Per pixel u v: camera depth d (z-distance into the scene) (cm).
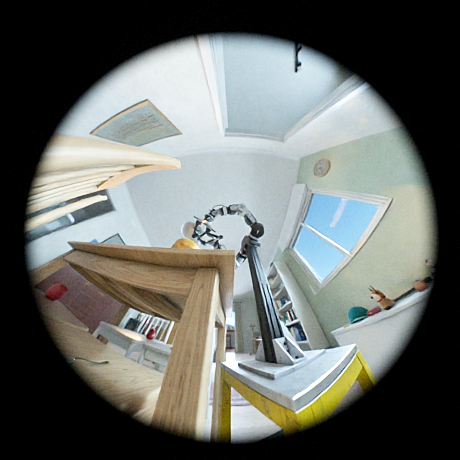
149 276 20.3
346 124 29.2
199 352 8.4
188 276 22.0
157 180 147.9
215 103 37.4
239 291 390.1
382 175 27.9
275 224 205.6
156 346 30.5
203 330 11.3
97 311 64.4
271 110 84.5
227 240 231.2
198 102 35.7
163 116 40.4
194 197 172.7
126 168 13.5
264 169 143.3
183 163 135.5
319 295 93.8
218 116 51.2
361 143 34.0
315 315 91.0
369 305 35.6
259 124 100.0
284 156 126.0
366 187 42.2
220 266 24.2
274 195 169.4
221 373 17.3
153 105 28.5
